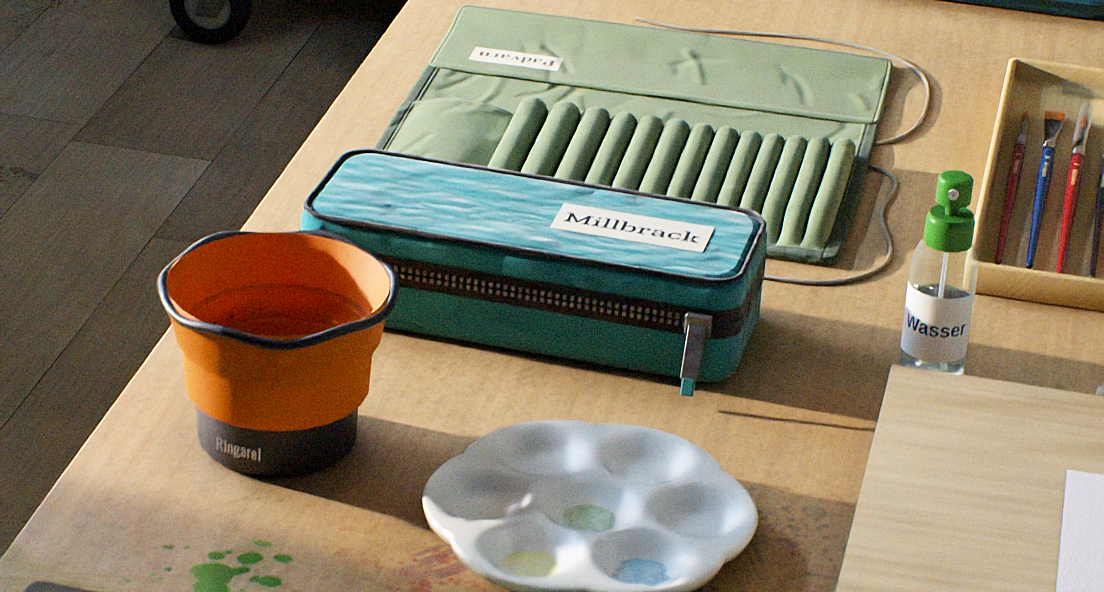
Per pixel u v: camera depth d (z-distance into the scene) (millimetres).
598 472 1173
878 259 1394
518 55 1587
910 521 1133
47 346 2786
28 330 2812
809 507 1190
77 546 1136
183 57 3418
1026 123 1524
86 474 1183
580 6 1660
